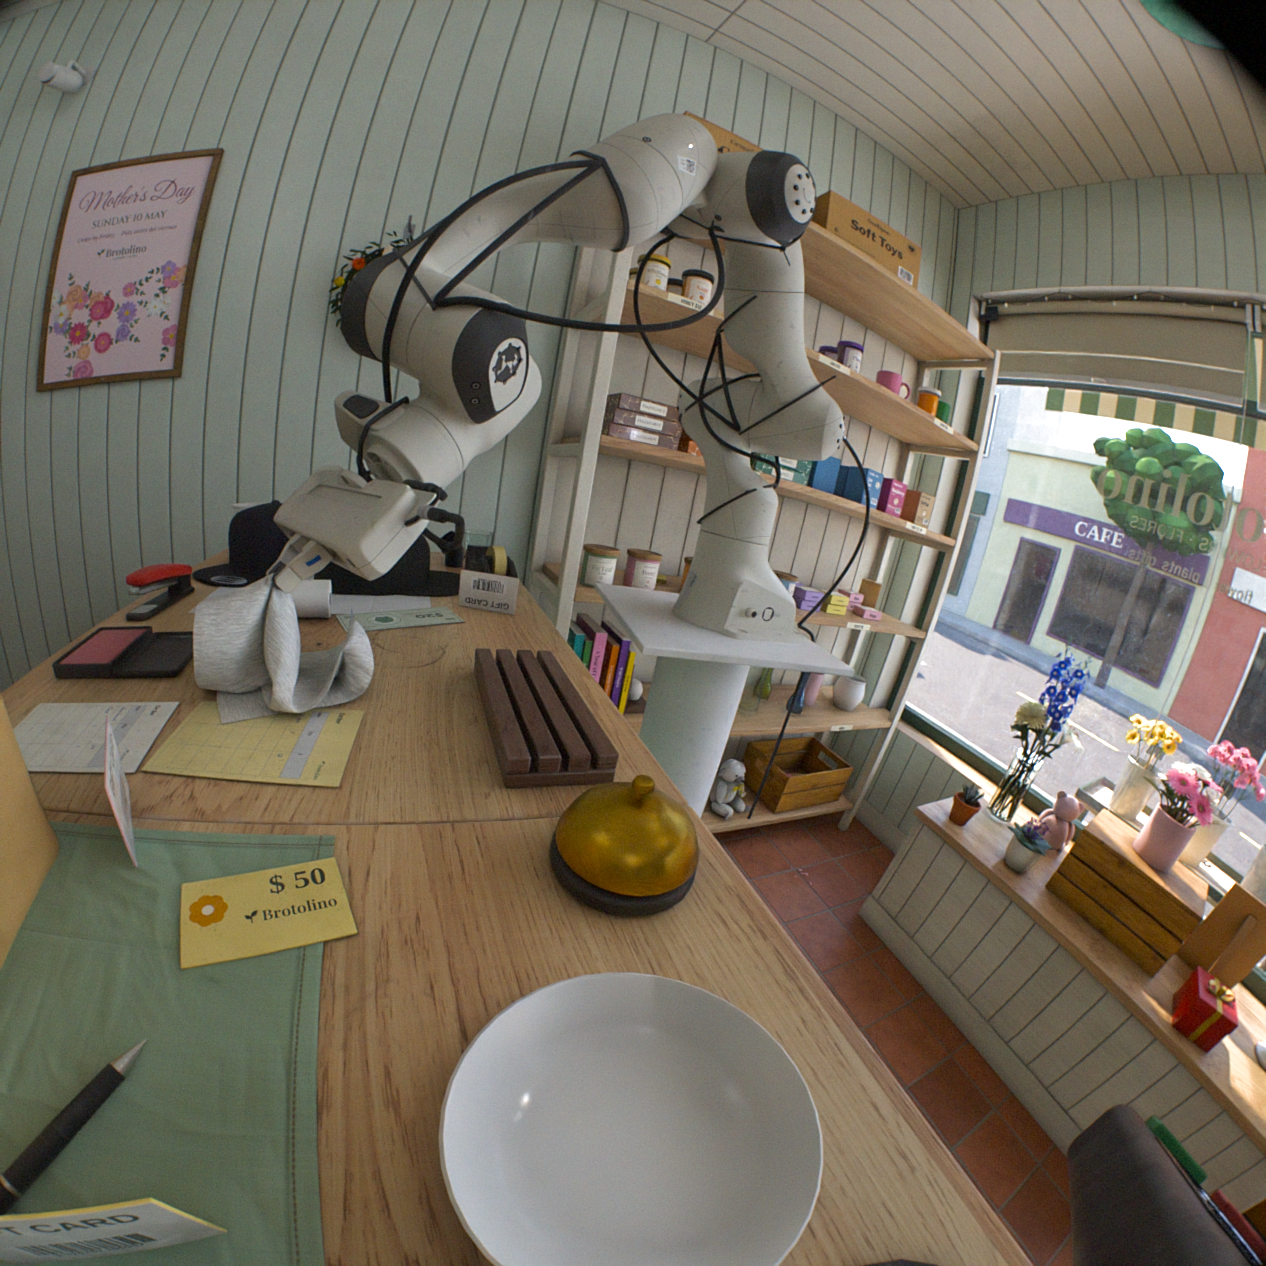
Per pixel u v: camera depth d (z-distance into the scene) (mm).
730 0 524
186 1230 60
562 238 368
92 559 930
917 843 1242
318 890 216
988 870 998
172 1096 105
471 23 578
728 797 1630
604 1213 106
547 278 1017
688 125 291
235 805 257
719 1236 96
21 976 111
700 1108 145
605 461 1269
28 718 258
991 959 946
